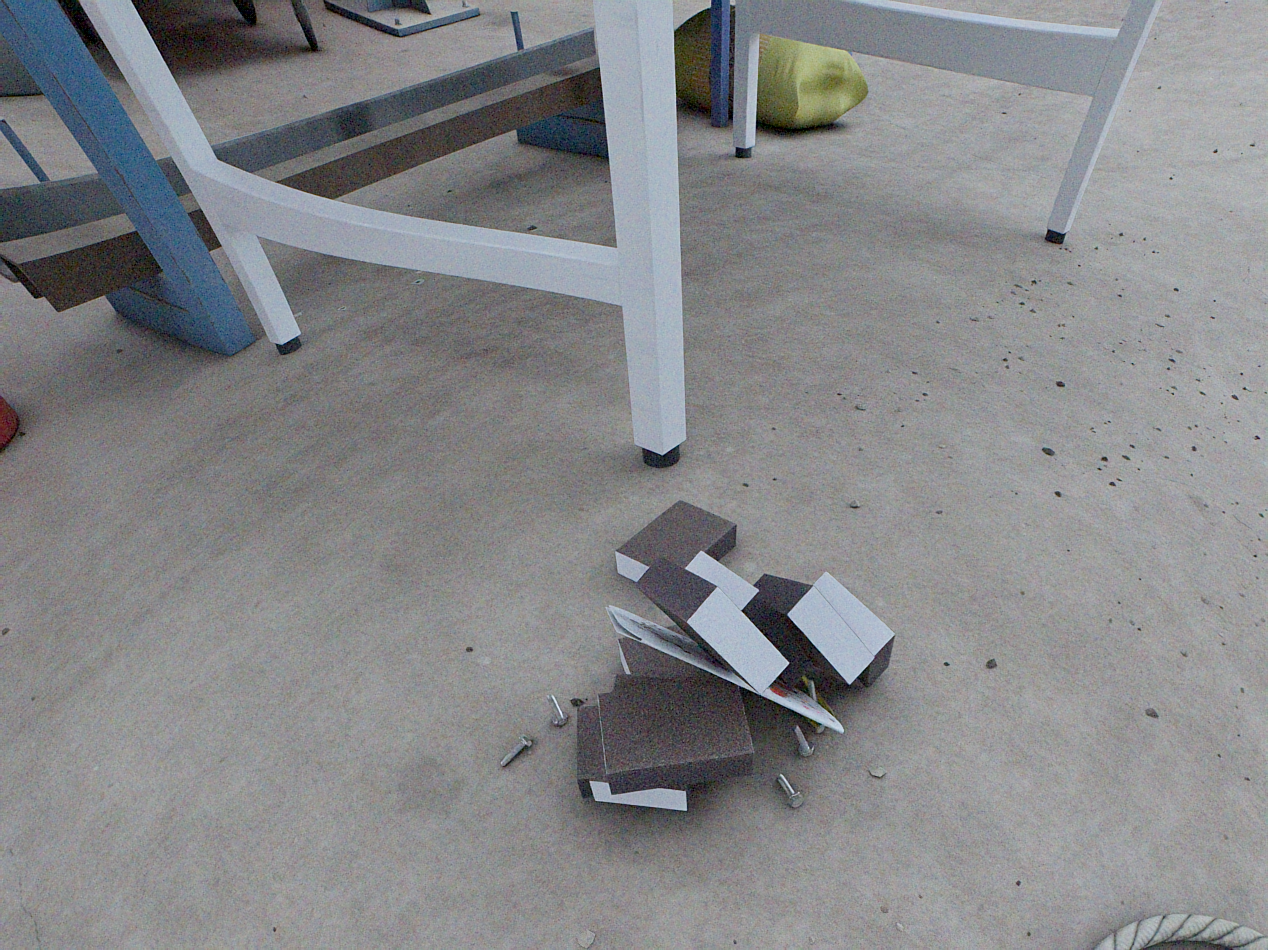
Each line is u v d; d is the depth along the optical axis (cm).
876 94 146.2
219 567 64.4
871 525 64.0
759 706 55.5
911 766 53.5
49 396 85.4
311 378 80.7
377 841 51.3
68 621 63.3
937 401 74.0
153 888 50.2
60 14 62.7
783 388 74.2
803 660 49.8
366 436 72.5
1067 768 53.7
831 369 76.4
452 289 90.9
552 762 53.7
